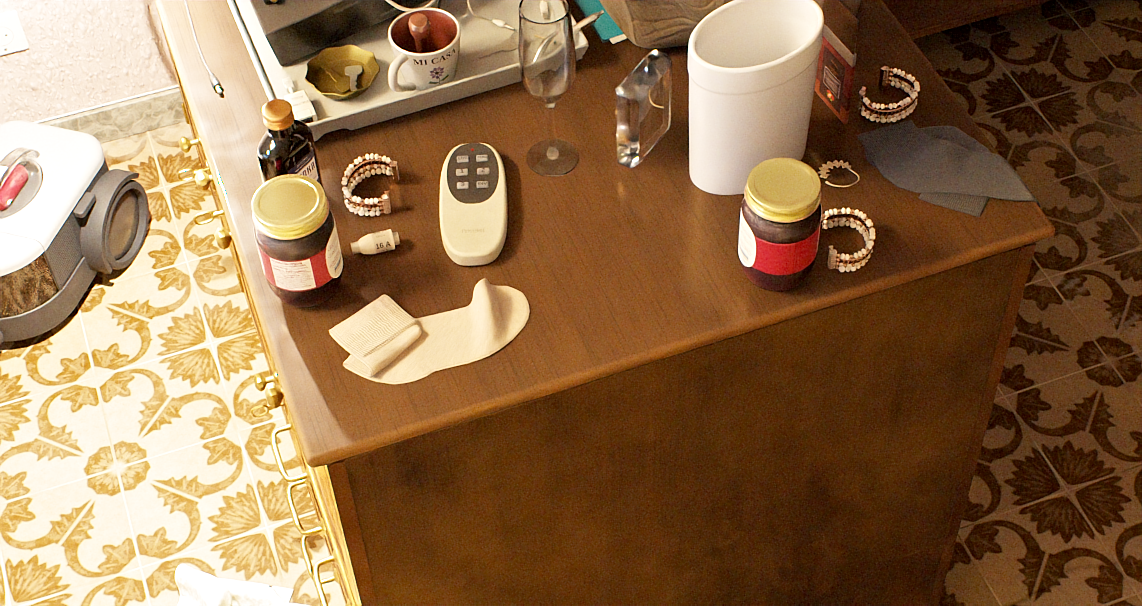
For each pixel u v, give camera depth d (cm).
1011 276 183.5
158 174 315.7
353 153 187.8
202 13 203.6
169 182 314.3
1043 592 255.1
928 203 181.1
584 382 167.9
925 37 335.8
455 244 176.0
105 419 279.5
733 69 168.1
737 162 178.4
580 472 181.0
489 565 188.1
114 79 312.8
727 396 180.5
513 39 197.4
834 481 202.5
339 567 220.8
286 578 259.4
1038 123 319.6
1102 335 286.6
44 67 305.3
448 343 169.9
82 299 296.4
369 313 171.7
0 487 271.3
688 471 188.8
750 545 206.6
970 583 256.4
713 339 170.5
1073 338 286.3
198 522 266.2
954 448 207.3
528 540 187.2
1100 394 278.6
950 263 176.1
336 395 166.2
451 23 190.6
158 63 313.8
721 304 172.7
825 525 209.8
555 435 174.2
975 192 181.4
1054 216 304.3
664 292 173.9
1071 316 289.4
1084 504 265.0
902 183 182.8
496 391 166.2
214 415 279.6
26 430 278.4
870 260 176.1
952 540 225.5
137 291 297.3
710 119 174.0
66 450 275.7
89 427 278.5
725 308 172.3
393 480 169.6
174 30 201.7
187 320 292.8
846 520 210.8
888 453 202.3
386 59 195.6
